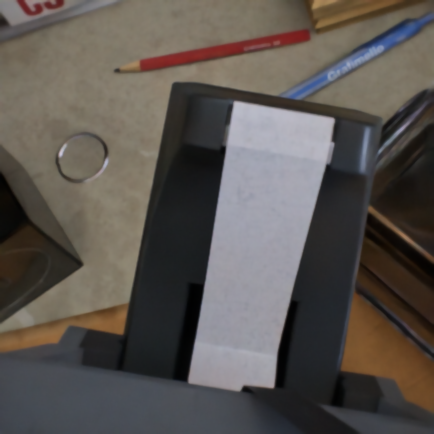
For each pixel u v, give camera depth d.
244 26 0.504
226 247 0.175
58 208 0.486
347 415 0.154
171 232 0.194
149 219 0.195
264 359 0.191
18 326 0.466
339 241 0.191
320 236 0.190
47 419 0.133
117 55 0.514
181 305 0.201
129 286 0.461
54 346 0.188
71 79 0.515
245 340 0.190
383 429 0.151
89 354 0.192
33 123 0.510
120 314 0.456
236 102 0.157
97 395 0.145
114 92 0.506
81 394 0.144
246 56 0.496
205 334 0.191
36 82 0.519
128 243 0.470
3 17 0.514
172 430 0.137
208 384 0.185
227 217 0.170
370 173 0.165
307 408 0.143
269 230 0.171
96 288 0.465
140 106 0.499
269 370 0.189
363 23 0.489
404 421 0.157
